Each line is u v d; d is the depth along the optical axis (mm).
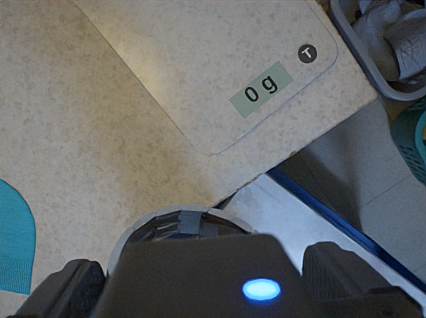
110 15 336
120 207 381
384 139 1126
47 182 377
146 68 344
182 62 343
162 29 339
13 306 397
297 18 337
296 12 337
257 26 338
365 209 1157
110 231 385
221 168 375
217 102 348
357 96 366
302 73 345
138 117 368
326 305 83
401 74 893
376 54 997
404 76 896
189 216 165
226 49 341
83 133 370
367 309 80
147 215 157
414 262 1184
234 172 376
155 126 369
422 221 1164
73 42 357
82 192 379
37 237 385
